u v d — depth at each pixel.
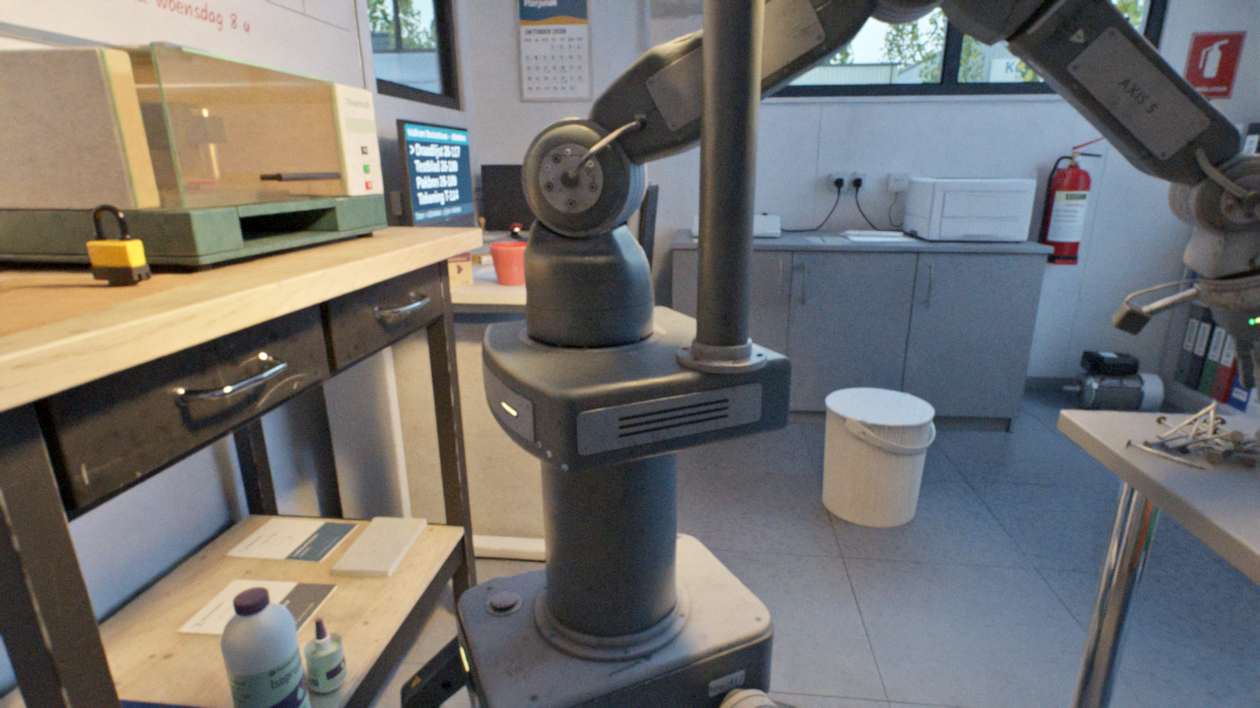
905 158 2.847
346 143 1.064
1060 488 2.149
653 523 0.759
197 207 0.813
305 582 1.269
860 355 2.544
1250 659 1.406
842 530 1.904
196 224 0.761
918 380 2.548
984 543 1.838
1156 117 0.564
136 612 1.185
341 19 1.898
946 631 1.492
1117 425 0.741
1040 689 1.326
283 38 1.649
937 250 2.388
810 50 0.596
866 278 2.456
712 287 0.608
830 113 2.826
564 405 0.560
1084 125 2.735
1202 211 0.577
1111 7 0.545
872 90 2.801
